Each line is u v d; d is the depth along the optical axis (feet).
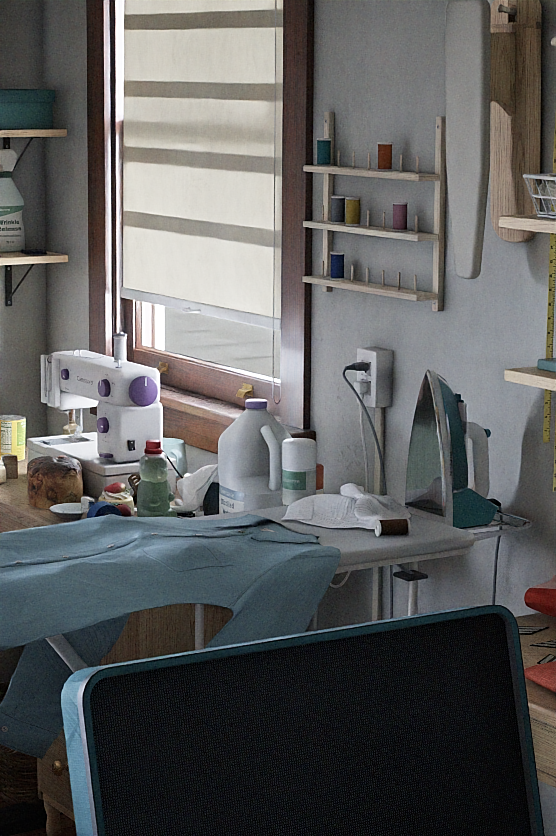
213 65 15.512
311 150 14.350
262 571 10.984
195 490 14.377
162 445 15.072
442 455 12.243
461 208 12.268
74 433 15.864
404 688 8.427
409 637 8.628
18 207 17.622
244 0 15.068
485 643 8.653
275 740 8.248
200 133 15.752
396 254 13.612
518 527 12.262
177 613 14.247
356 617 14.381
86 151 17.295
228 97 15.357
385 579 14.037
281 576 10.978
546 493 12.489
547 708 10.151
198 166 15.810
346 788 8.232
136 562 10.869
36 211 18.021
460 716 8.723
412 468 12.494
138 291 16.742
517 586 12.806
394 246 13.624
